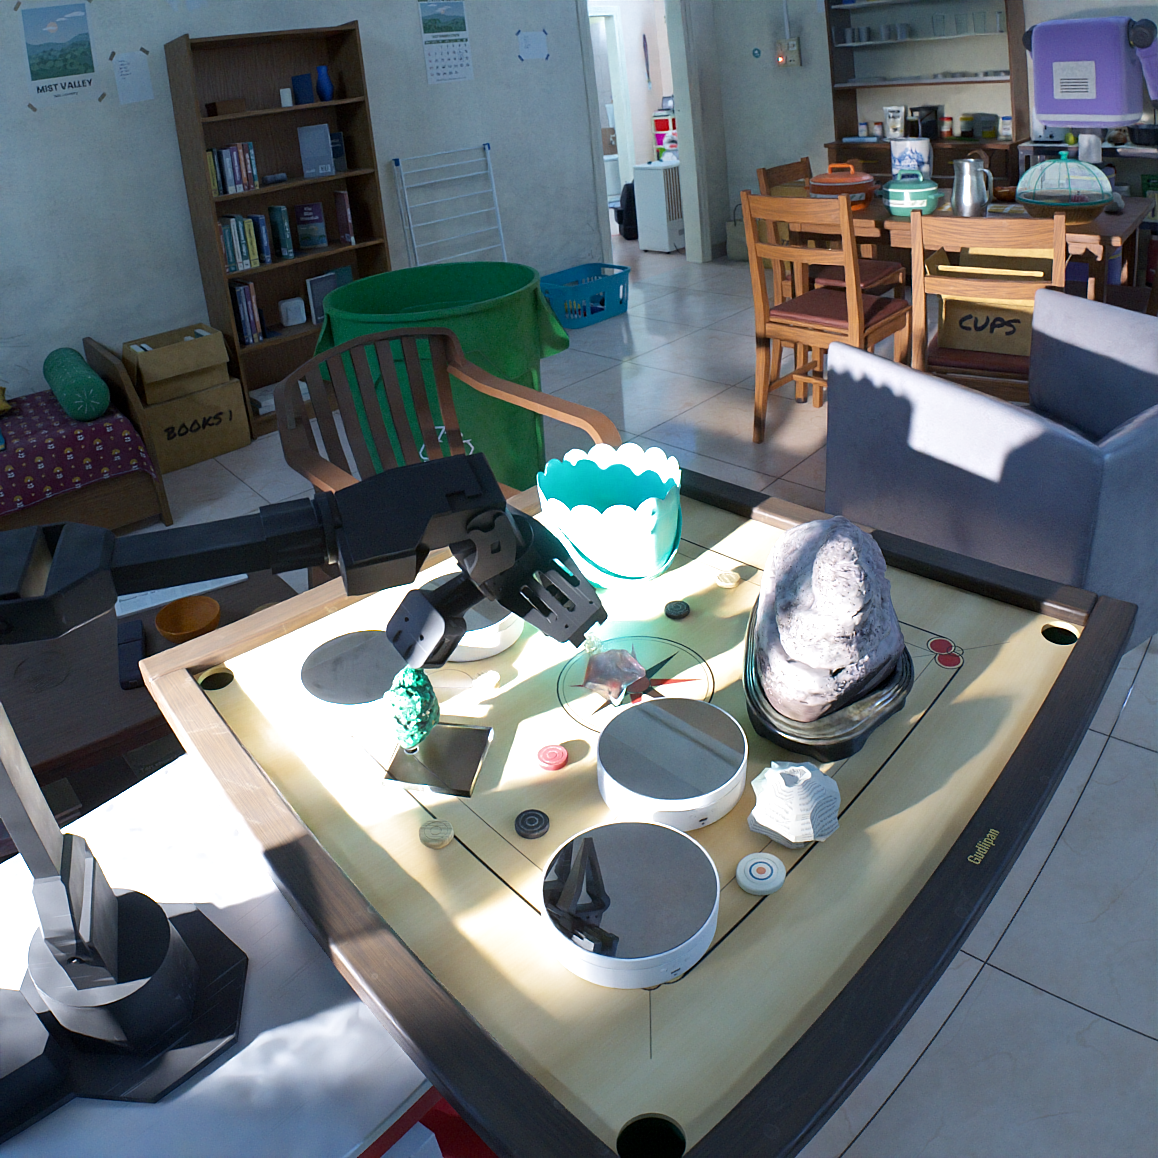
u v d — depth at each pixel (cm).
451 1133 65.4
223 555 47.9
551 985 49.1
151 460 268.5
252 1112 43.4
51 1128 40.4
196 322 356.8
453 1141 64.4
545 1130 36.5
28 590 44.1
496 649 90.8
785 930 49.9
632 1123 38.5
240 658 95.2
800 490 242.2
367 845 65.2
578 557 100.3
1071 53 282.3
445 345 191.0
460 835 65.3
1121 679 132.5
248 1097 44.7
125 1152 39.2
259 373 374.7
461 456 54.5
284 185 343.5
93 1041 46.8
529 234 464.7
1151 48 263.3
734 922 51.7
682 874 53.5
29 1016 46.6
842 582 66.9
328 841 65.9
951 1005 81.5
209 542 48.7
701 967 48.4
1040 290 171.9
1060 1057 66.6
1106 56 269.1
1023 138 383.9
